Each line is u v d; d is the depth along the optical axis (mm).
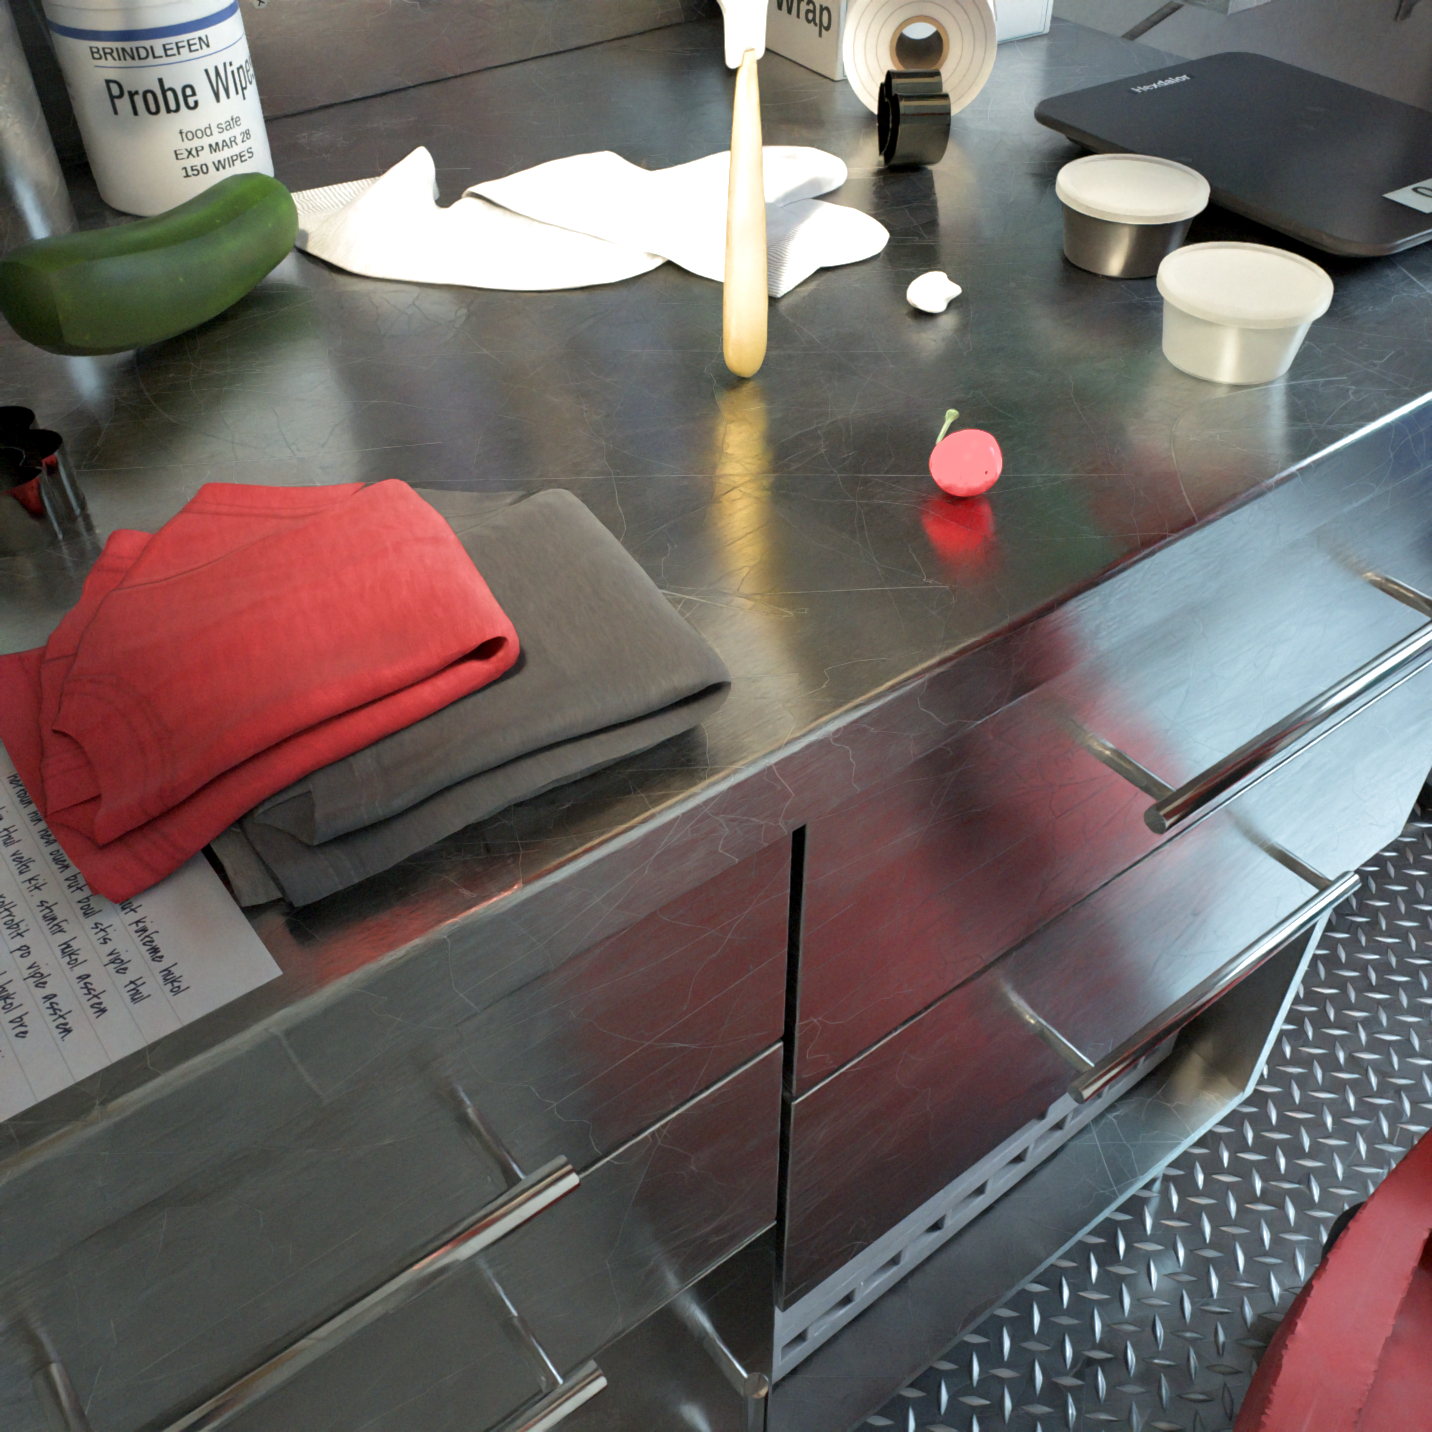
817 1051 576
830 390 553
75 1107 316
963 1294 1056
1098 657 542
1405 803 927
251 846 364
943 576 462
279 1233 416
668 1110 524
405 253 642
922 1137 705
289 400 548
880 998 586
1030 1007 701
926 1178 742
